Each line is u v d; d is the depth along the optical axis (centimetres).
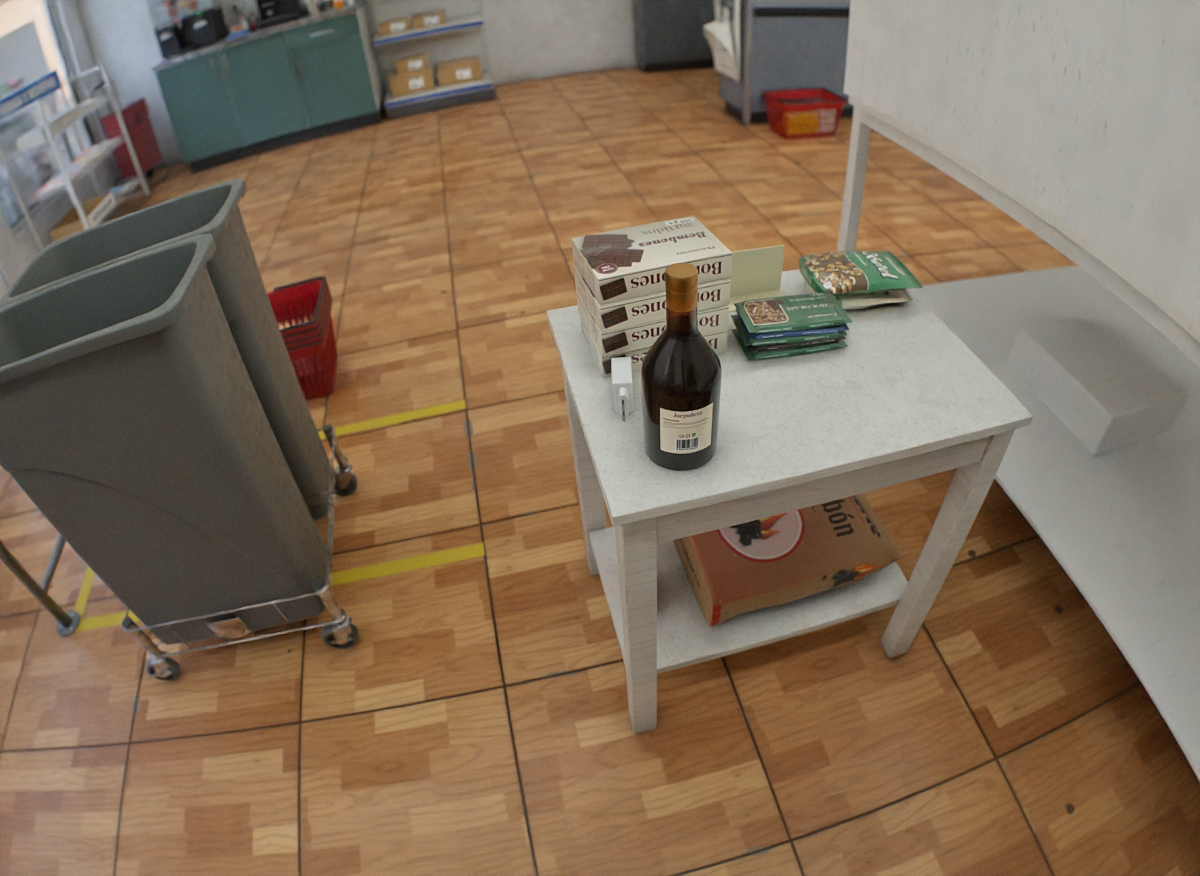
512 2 447.9
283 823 113.3
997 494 157.8
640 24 459.8
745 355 97.4
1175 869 84.6
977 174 110.7
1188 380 149.6
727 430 86.2
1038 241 256.2
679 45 468.7
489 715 129.2
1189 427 136.6
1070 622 128.7
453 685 134.6
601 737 124.3
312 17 376.2
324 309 199.0
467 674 136.3
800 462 81.1
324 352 199.7
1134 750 104.6
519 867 106.9
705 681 131.0
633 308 88.7
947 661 127.2
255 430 111.5
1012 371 157.1
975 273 236.8
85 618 150.5
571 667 135.9
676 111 399.9
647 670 106.8
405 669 137.9
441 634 143.8
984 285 187.7
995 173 104.3
